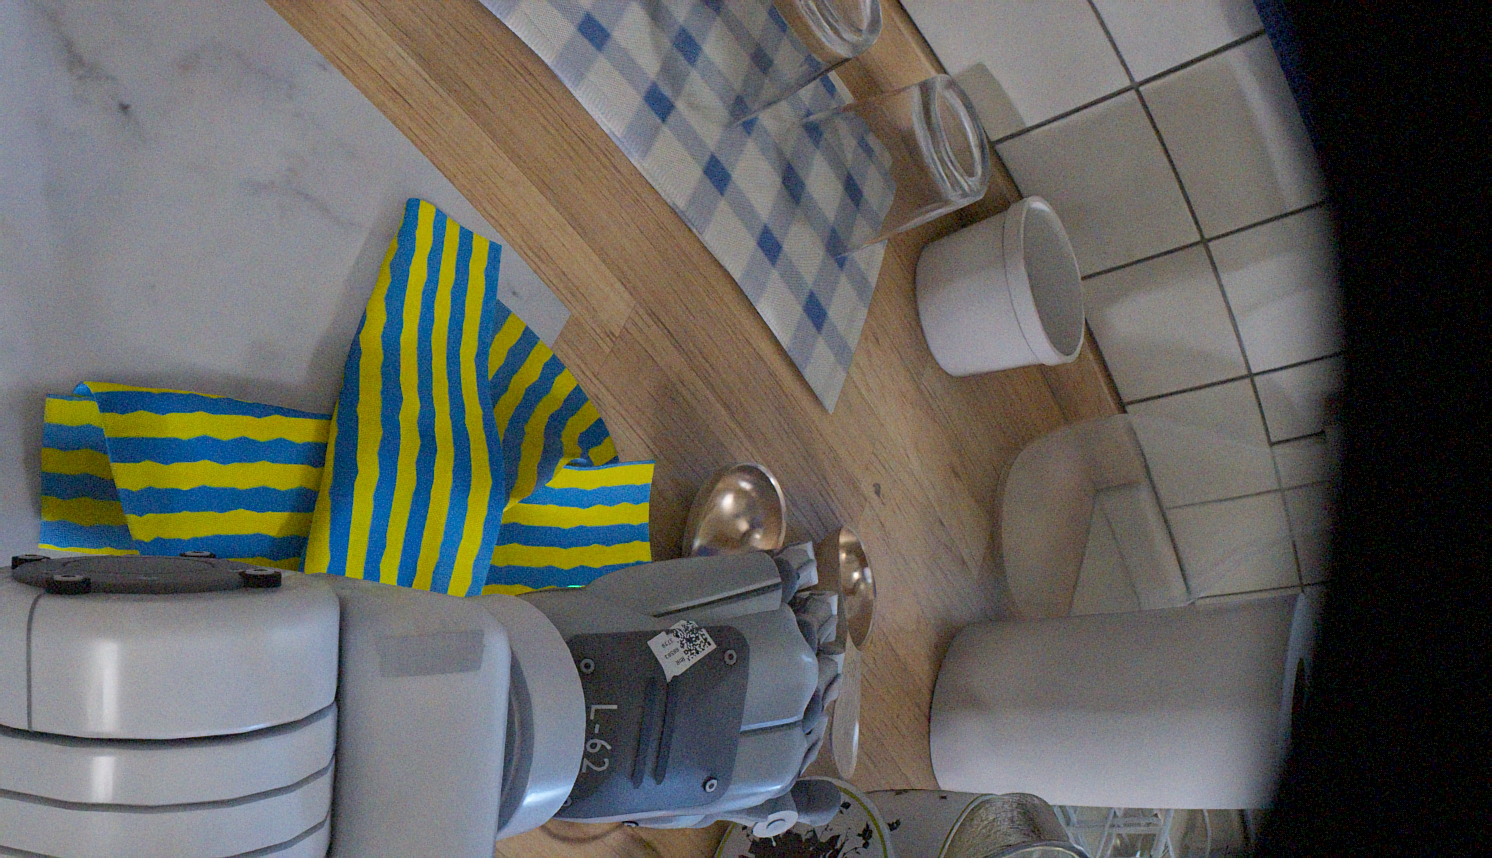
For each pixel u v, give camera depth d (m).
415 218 0.388
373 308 0.377
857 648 0.395
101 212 0.368
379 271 0.392
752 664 0.176
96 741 0.137
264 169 0.387
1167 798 0.300
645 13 0.453
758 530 0.409
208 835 0.134
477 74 0.423
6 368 0.351
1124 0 0.347
